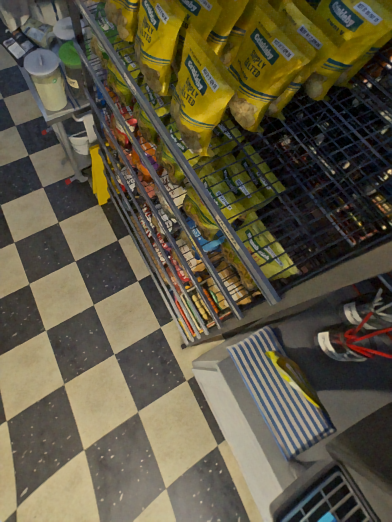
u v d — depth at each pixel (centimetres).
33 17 234.7
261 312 70.3
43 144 264.3
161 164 97.6
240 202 83.2
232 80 56.2
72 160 219.4
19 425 186.4
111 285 217.7
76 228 234.3
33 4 226.4
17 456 181.7
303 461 100.5
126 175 163.2
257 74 67.3
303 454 101.1
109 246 228.9
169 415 188.3
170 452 182.0
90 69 113.4
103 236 231.9
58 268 222.1
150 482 177.6
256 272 60.3
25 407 189.5
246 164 85.8
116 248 228.3
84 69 131.8
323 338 106.4
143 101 77.1
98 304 212.5
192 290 150.0
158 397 191.7
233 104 75.1
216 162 95.5
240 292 114.6
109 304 212.6
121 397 191.5
